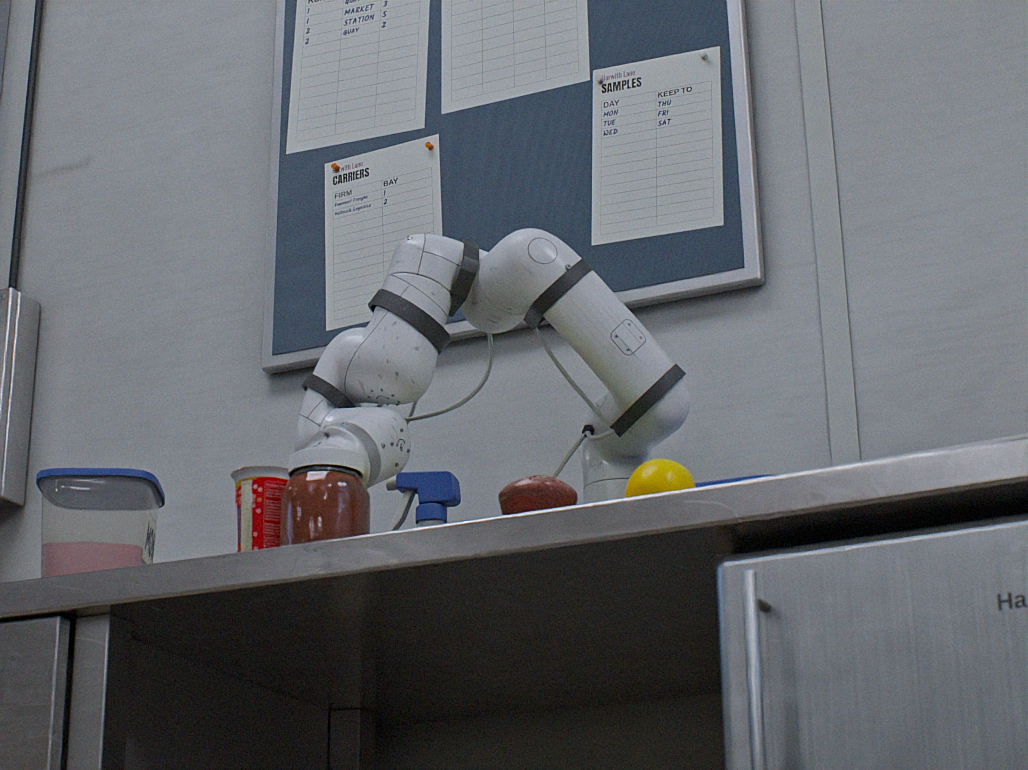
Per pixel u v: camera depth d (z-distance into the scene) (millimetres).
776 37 2630
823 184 2516
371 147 2829
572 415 2553
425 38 2859
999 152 2426
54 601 2005
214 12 3094
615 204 2614
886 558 1657
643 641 2092
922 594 1632
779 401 2433
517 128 2731
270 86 2986
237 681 2253
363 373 2281
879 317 2416
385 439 2219
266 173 2927
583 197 2642
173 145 3028
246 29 3051
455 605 1964
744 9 2659
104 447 2869
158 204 2997
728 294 2519
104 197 3051
